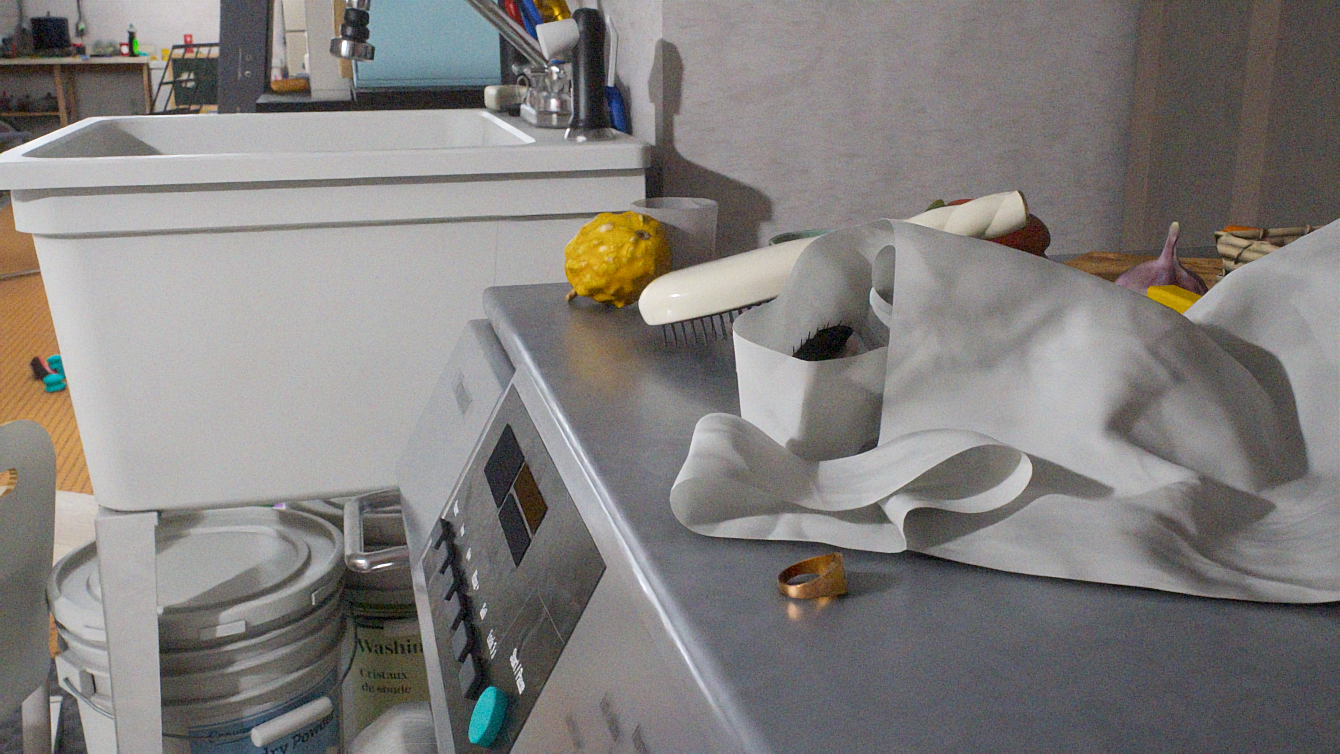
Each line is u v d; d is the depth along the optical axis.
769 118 1.324
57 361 4.389
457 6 2.087
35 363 4.316
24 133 5.906
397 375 1.216
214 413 1.183
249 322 1.164
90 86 10.999
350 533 0.838
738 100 1.311
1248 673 0.378
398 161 1.133
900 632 0.404
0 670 1.366
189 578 1.398
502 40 1.777
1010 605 0.422
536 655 0.517
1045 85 1.394
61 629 1.342
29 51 10.605
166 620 1.277
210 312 1.152
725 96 1.306
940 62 1.356
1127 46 1.407
